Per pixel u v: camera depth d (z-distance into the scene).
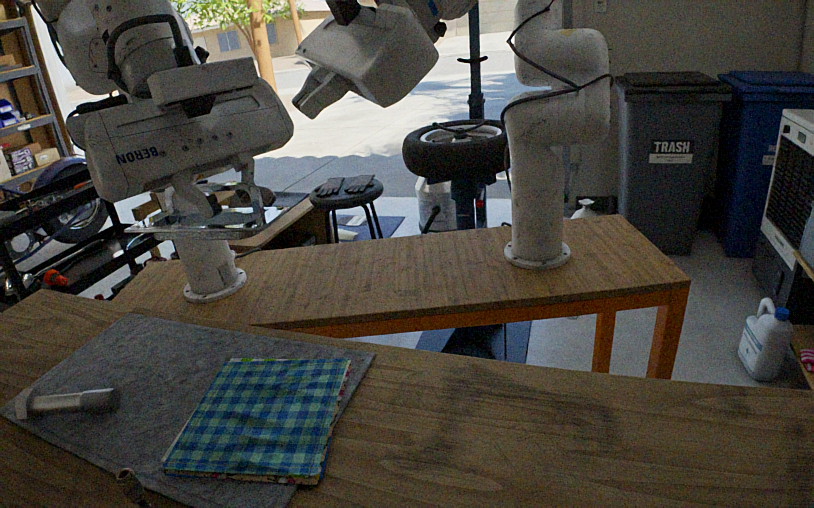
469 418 0.453
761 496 0.325
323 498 0.386
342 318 0.761
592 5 2.475
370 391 0.503
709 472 0.357
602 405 0.446
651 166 2.168
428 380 0.509
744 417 0.401
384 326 0.771
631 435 0.407
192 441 0.447
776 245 1.736
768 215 1.831
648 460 0.380
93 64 0.439
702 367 1.593
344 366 0.534
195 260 0.827
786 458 0.351
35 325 0.705
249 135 0.441
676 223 2.261
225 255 0.864
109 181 0.348
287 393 0.501
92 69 0.441
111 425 0.480
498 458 0.406
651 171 2.179
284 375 0.530
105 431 0.472
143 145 0.374
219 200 2.463
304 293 0.842
